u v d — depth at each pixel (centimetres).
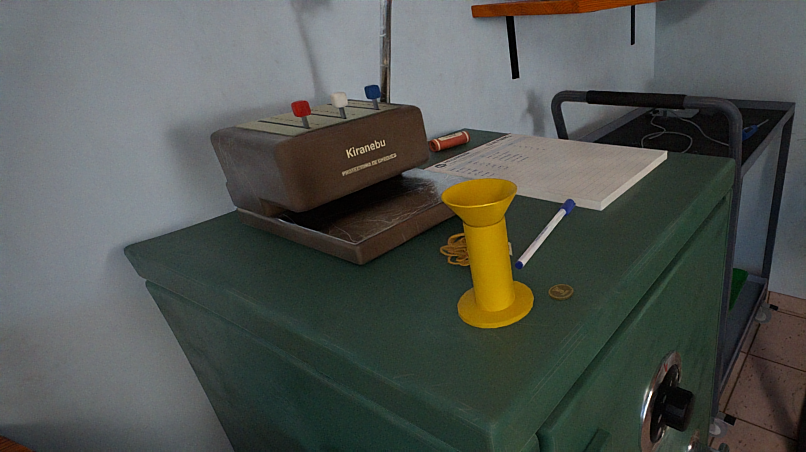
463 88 98.5
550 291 41.6
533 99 119.2
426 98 90.9
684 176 65.0
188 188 61.6
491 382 32.6
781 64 155.5
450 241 49.1
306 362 41.2
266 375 48.8
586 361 38.6
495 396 31.5
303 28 69.6
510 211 58.1
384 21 59.3
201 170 62.4
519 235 52.1
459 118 99.0
